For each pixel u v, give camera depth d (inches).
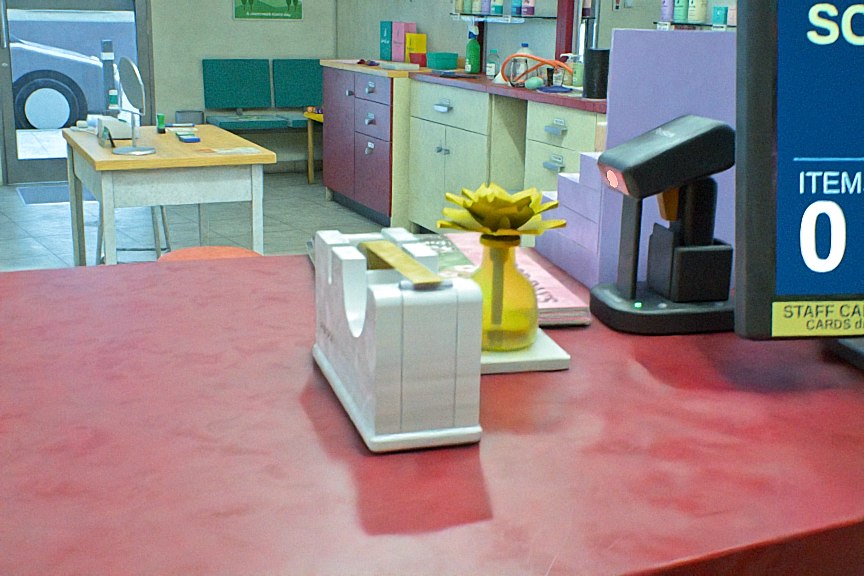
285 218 249.32
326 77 261.99
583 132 167.59
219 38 298.03
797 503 23.29
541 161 179.96
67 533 21.24
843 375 31.55
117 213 250.45
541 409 28.34
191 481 23.65
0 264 201.06
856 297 29.66
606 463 25.09
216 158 140.48
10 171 283.26
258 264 43.04
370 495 23.19
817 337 29.65
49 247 215.41
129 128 153.40
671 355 33.00
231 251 135.53
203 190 142.01
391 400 25.01
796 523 22.38
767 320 29.29
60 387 29.10
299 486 23.53
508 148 198.42
